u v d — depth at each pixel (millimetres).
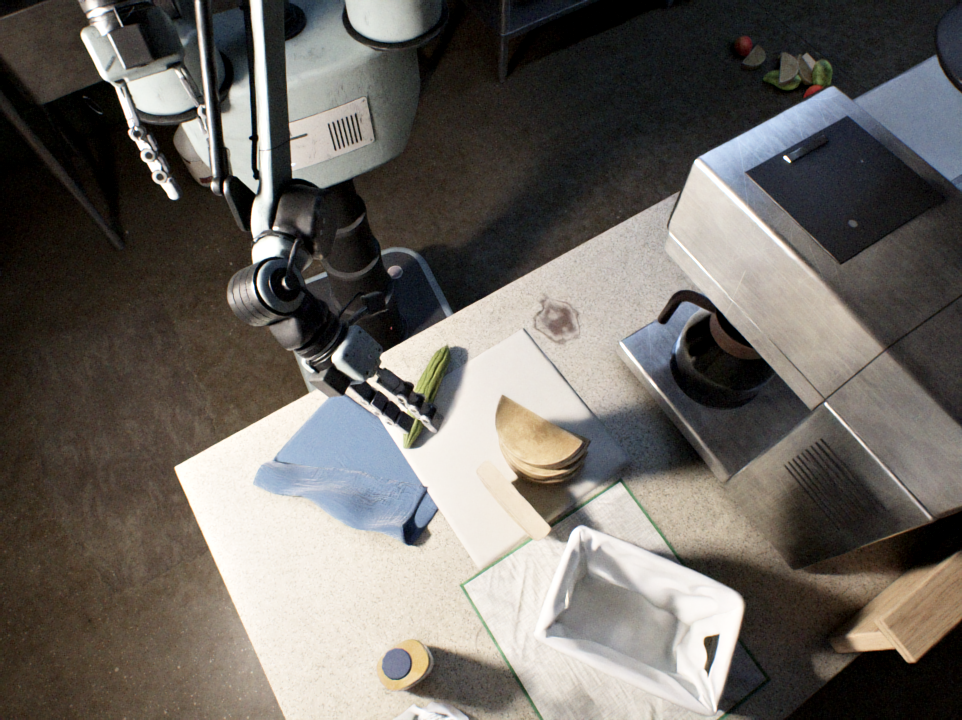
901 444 651
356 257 1487
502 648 938
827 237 660
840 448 737
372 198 2456
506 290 1209
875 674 1738
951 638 1777
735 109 2666
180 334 2198
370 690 915
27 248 2355
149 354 2164
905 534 1011
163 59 657
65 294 2268
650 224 1277
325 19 1045
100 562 1866
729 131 2612
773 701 908
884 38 2867
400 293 1986
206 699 1711
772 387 1068
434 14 1013
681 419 1046
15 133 2428
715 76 2752
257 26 648
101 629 1786
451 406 1106
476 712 903
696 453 1070
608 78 2744
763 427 1037
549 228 2395
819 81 2659
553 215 2421
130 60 630
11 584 1837
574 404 1108
